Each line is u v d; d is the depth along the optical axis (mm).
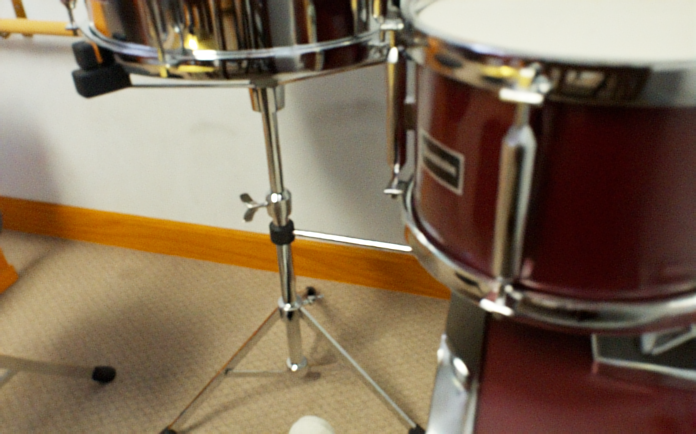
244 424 841
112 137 1097
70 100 1077
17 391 903
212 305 1068
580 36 319
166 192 1134
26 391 902
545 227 317
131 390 900
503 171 288
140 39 463
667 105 257
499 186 296
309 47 464
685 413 352
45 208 1238
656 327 329
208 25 441
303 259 1111
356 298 1077
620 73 253
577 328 333
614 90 258
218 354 961
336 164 992
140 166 1117
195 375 923
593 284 326
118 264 1185
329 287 1106
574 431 351
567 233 313
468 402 360
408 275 1062
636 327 328
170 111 1028
